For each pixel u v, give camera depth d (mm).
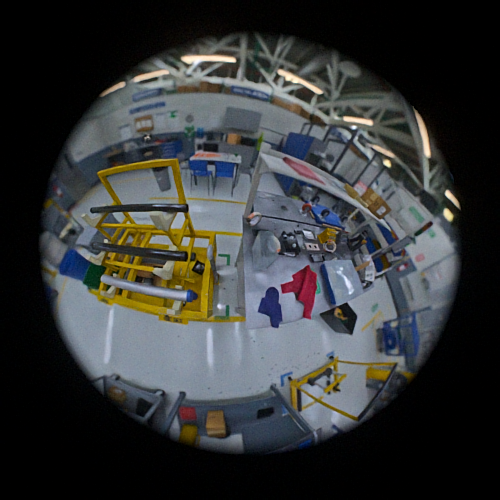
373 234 1597
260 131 2804
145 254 458
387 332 983
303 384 641
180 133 2439
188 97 1455
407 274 1494
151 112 1421
